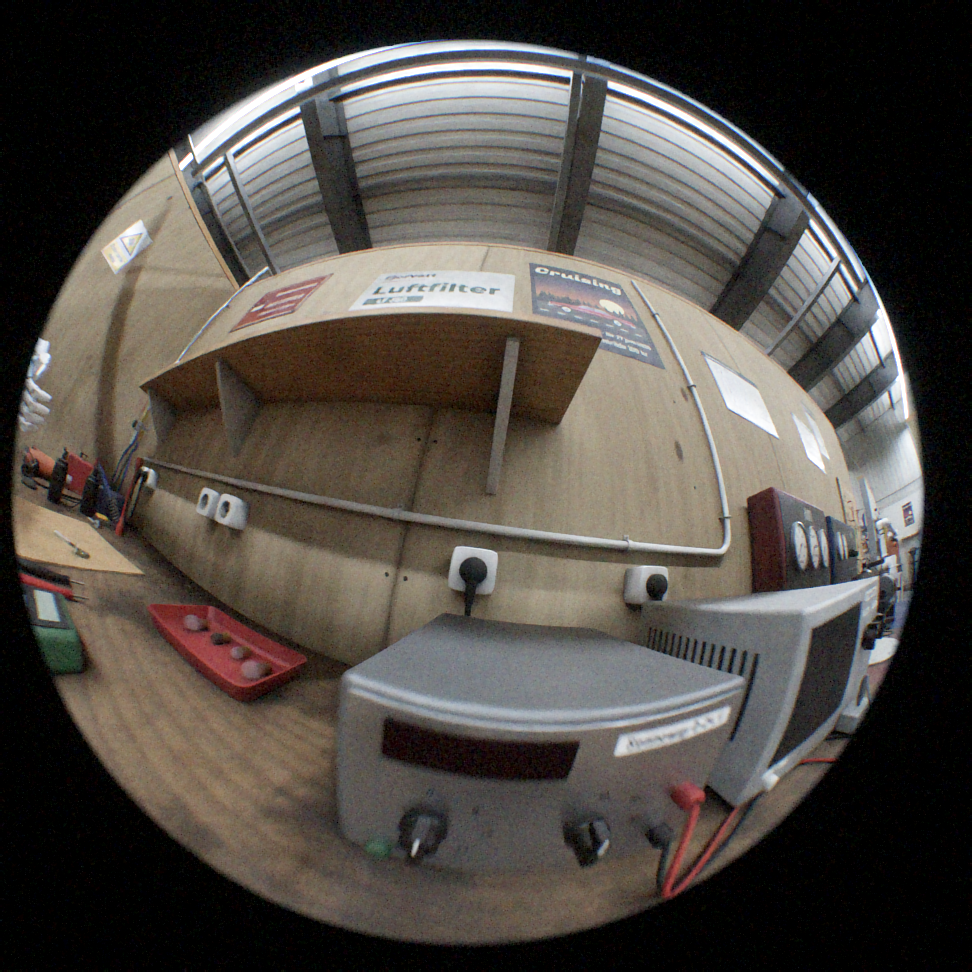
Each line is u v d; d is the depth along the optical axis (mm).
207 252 515
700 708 53
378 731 66
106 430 345
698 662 140
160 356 586
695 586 362
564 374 350
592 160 722
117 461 454
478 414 486
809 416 594
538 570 388
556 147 811
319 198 1433
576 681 98
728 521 383
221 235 1303
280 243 1967
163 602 191
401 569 390
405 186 1511
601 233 1779
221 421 515
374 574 387
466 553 351
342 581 382
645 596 321
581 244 2027
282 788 58
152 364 549
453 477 442
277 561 390
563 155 335
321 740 132
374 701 71
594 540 383
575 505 423
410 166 1218
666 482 436
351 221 1800
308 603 367
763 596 165
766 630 77
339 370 404
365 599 373
